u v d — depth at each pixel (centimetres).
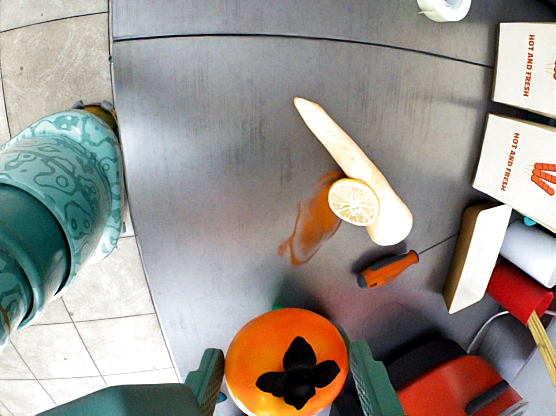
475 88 29.2
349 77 24.4
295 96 23.7
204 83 21.1
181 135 22.1
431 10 22.3
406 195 31.7
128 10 17.1
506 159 28.8
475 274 41.8
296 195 27.4
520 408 29.9
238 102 22.5
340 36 22.7
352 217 28.3
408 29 24.1
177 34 19.1
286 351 16.8
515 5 26.4
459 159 32.4
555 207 23.8
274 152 25.1
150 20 18.0
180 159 22.8
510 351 49.8
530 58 23.7
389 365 41.7
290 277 31.1
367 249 33.0
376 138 27.7
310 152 26.2
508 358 50.2
